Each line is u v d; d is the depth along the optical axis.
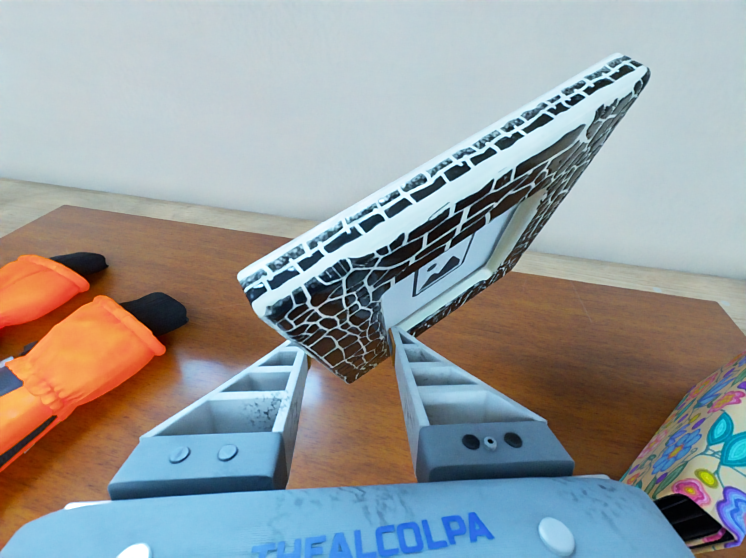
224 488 0.072
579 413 0.285
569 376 0.313
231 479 0.072
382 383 0.304
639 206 0.401
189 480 0.071
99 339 0.278
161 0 0.366
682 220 0.401
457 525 0.058
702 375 0.316
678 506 0.168
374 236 0.073
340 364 0.131
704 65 0.303
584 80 0.090
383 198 0.077
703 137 0.340
